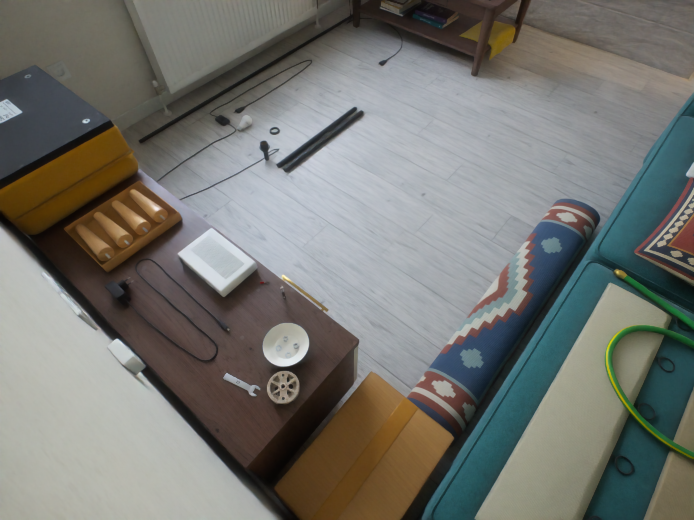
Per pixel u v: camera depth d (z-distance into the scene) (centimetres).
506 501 86.8
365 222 188.5
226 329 108.3
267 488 121.2
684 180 140.4
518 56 265.6
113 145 129.1
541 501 86.5
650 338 107.0
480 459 92.9
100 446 31.3
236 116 234.2
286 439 104.8
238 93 246.8
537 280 159.9
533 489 87.8
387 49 272.6
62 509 19.4
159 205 133.8
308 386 99.9
